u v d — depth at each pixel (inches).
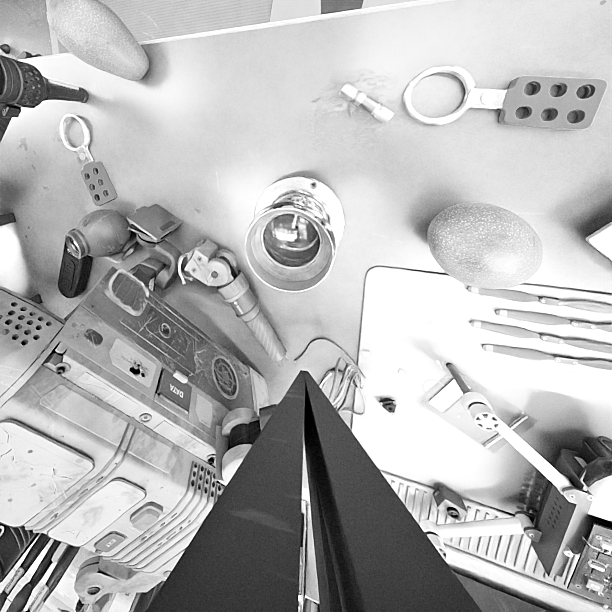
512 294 8.63
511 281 6.39
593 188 7.72
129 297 8.84
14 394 5.28
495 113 8.09
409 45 8.45
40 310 6.27
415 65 8.49
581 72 7.35
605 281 8.02
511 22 7.61
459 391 9.72
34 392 5.53
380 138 9.18
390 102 8.89
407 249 9.57
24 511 5.85
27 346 5.51
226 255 11.49
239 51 10.12
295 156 10.19
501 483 9.94
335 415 2.03
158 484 6.35
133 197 12.98
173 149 11.79
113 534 6.39
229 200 11.40
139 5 42.65
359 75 9.03
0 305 5.72
